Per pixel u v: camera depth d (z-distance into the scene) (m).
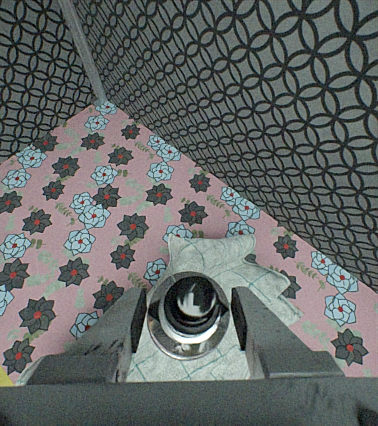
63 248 0.526
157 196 0.583
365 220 0.393
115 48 0.523
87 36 0.562
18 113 0.577
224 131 0.473
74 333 0.457
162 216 0.561
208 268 0.357
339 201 0.402
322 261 0.523
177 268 0.332
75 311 0.474
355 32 0.246
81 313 0.472
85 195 0.581
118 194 0.584
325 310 0.481
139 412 0.065
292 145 0.389
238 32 0.323
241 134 0.448
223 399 0.068
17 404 0.067
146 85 0.539
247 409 0.066
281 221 0.549
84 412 0.065
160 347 0.150
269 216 0.565
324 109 0.317
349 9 0.238
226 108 0.429
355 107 0.291
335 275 0.510
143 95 0.574
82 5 0.500
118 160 0.625
